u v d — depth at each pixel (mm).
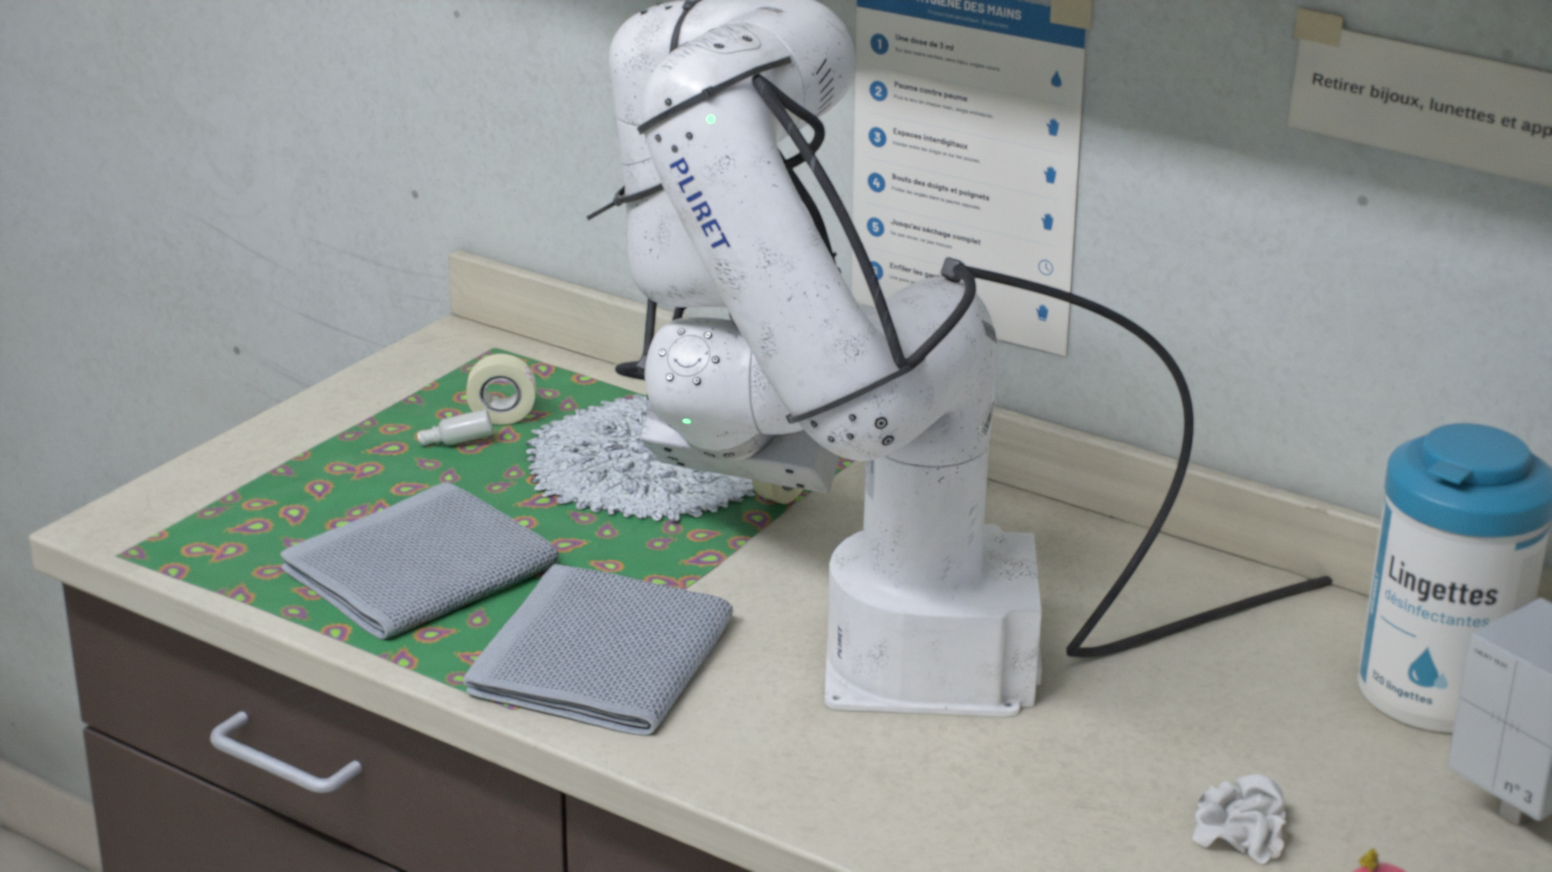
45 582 2671
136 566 1725
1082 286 1769
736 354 1586
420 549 1717
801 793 1491
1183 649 1649
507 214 2064
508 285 2070
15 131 2394
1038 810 1480
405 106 2082
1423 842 1457
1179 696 1596
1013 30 1715
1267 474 1743
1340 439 1698
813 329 1396
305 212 2204
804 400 1419
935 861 1432
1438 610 1522
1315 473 1720
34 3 2302
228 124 2216
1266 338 1700
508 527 1742
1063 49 1699
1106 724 1565
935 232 1820
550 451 1885
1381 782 1512
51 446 2565
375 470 1860
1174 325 1738
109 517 1788
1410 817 1480
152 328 2393
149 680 1783
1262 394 1719
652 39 1501
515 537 1728
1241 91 1638
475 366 1922
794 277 1391
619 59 1516
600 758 1521
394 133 2101
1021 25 1710
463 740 1574
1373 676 1579
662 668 1584
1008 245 1788
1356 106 1593
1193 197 1689
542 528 1783
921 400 1428
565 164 2005
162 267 2348
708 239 1407
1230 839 1436
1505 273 1583
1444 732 1561
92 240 2392
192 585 1703
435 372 2019
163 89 2247
